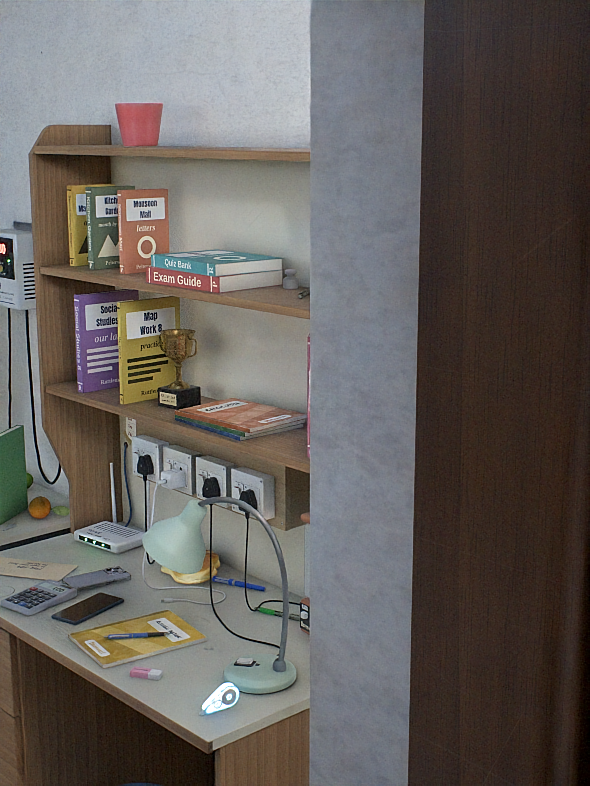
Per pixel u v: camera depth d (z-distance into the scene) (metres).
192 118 2.757
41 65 3.204
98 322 2.884
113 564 2.894
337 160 0.535
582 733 0.409
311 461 0.579
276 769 2.195
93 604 2.628
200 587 2.741
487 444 0.417
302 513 2.543
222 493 2.605
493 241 0.402
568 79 0.371
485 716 0.438
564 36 0.370
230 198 2.670
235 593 2.713
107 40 2.961
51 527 3.173
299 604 2.643
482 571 0.428
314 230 0.553
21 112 3.317
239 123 2.636
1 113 3.399
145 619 2.548
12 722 2.647
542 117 0.380
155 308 2.785
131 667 2.343
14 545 3.113
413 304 0.514
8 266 3.327
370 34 0.509
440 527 0.440
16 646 2.613
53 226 2.918
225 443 2.461
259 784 2.170
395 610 0.551
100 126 2.963
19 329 3.509
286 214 2.540
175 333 2.755
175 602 2.662
